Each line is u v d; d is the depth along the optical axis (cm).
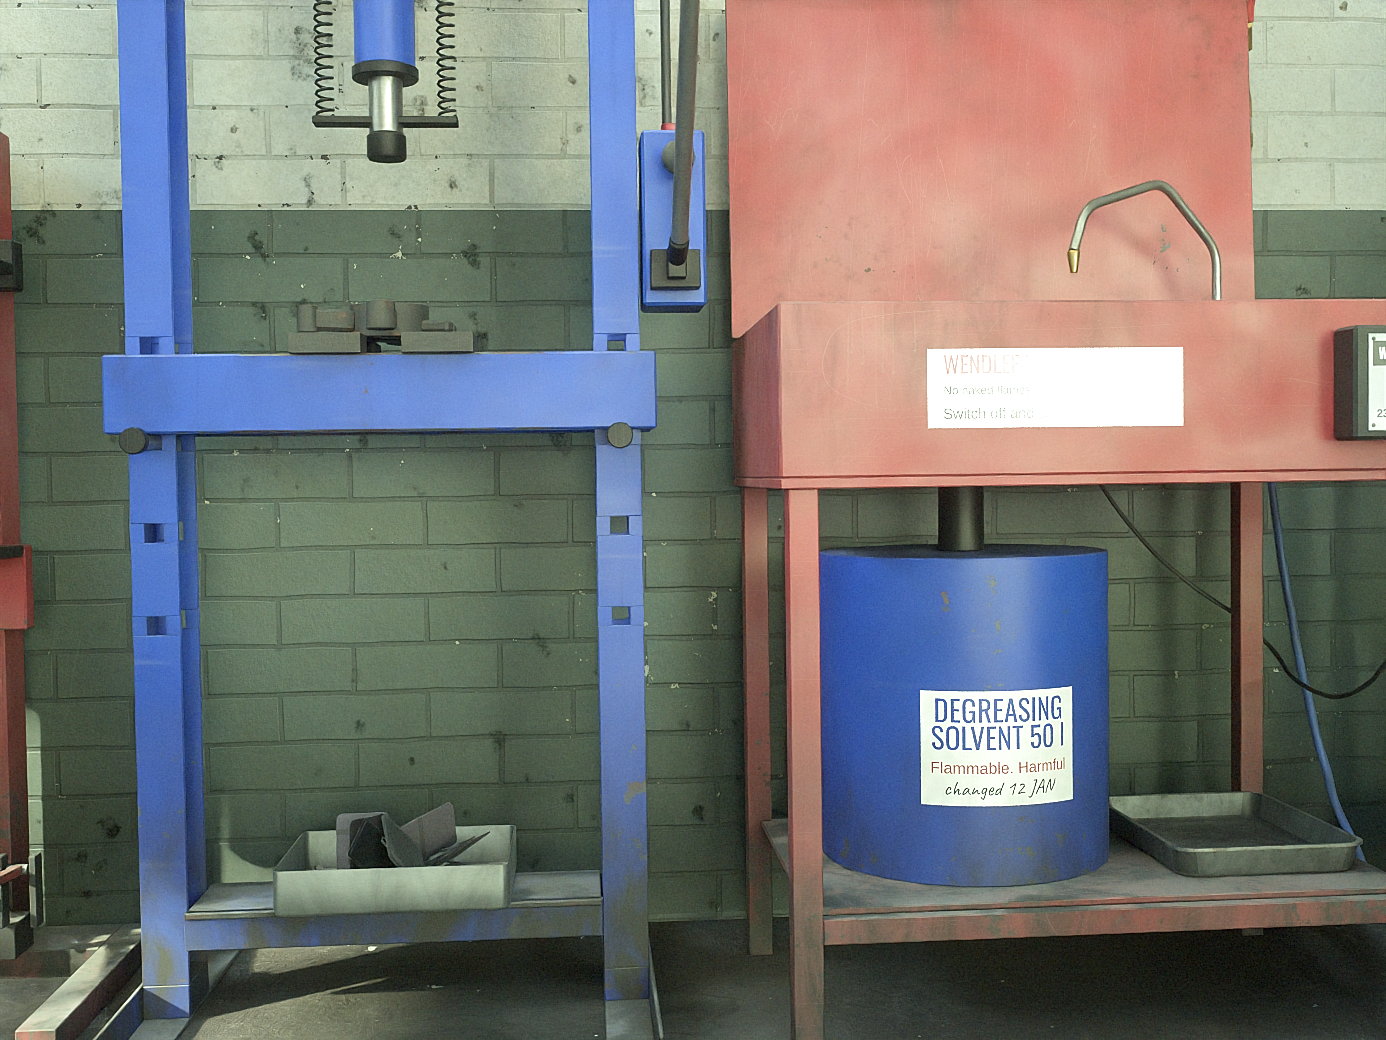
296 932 193.3
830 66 221.7
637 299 196.3
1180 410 172.3
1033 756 181.9
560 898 196.6
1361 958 213.4
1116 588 240.2
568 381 192.4
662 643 234.6
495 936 195.4
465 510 231.5
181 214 200.5
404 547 230.9
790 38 221.3
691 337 233.5
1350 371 169.7
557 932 196.0
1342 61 240.6
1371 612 243.8
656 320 233.0
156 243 191.2
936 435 170.2
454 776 232.6
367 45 194.0
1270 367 173.1
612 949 198.7
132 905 229.3
